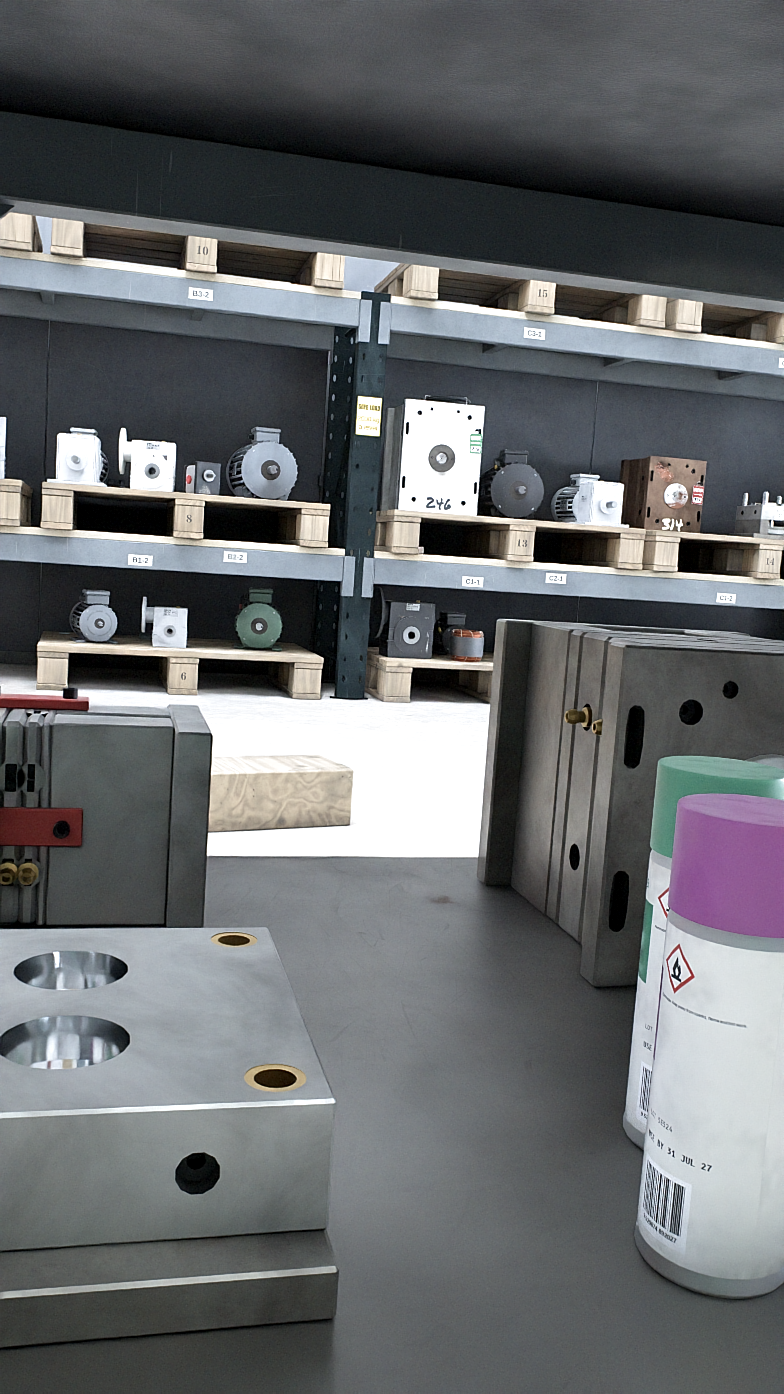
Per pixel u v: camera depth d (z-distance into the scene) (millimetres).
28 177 967
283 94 885
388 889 1043
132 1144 449
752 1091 471
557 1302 472
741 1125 473
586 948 845
